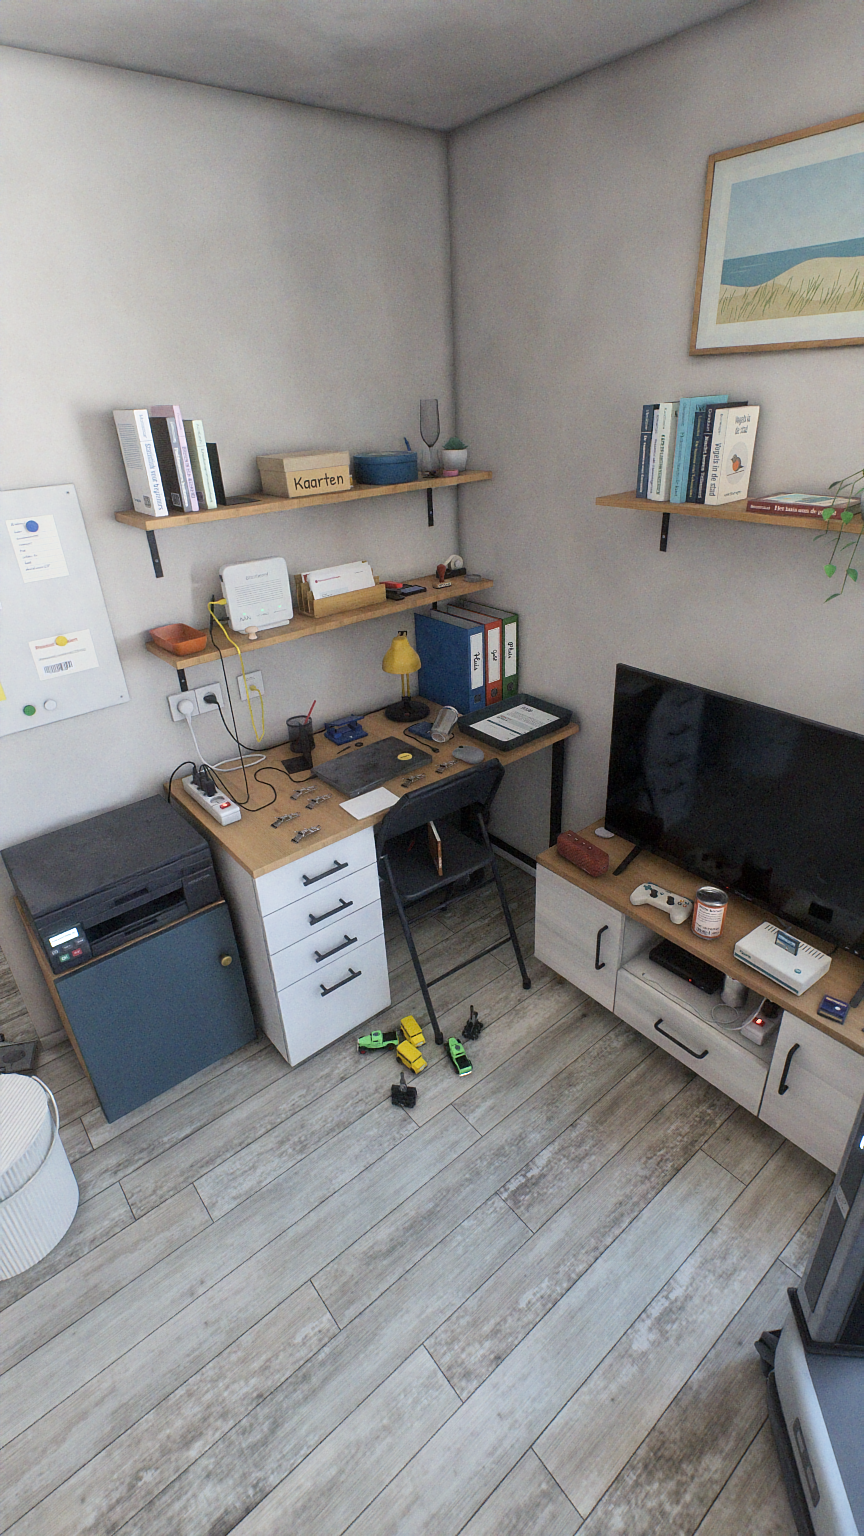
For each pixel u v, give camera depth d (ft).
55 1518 4.256
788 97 4.701
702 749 5.986
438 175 6.941
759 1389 4.646
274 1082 6.870
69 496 5.831
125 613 6.444
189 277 5.892
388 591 7.615
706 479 5.463
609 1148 6.137
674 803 6.400
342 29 4.776
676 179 5.394
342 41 4.942
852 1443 3.747
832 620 5.547
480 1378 4.762
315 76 5.475
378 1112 6.538
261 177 5.984
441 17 4.683
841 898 5.447
